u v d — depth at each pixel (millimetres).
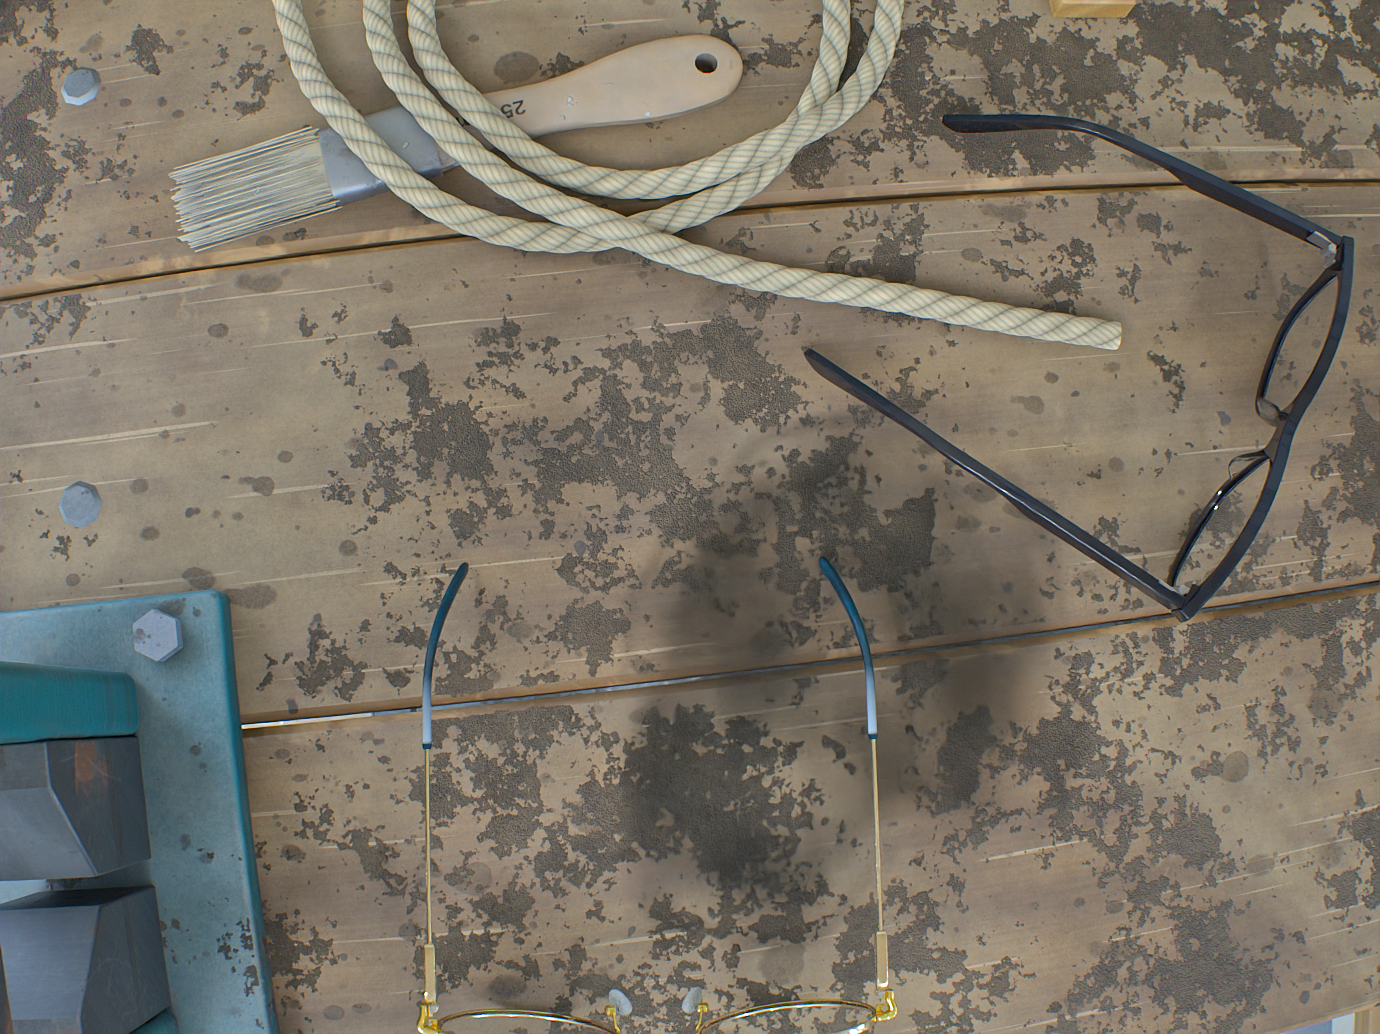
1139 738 412
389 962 389
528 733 402
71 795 320
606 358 421
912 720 409
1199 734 414
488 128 410
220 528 405
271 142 413
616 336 422
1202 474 427
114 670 383
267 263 421
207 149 424
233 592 403
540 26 437
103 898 344
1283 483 428
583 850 397
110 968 325
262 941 379
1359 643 422
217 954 372
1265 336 436
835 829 403
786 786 404
